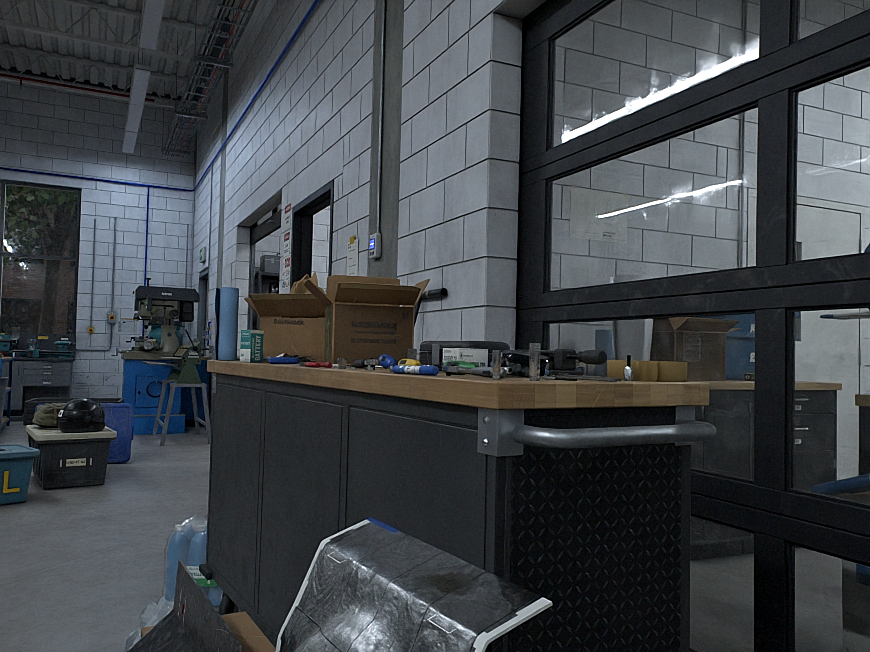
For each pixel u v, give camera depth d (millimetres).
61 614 2723
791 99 1857
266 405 2139
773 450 1853
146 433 8403
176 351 8444
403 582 1194
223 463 2508
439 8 3415
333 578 1354
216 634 1397
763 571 1869
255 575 2164
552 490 1209
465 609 1062
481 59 3016
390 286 2209
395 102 3899
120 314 11255
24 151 10750
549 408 1181
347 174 4589
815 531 1741
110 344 11149
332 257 4815
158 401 8505
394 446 1446
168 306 8577
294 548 1895
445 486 1278
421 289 2371
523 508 1177
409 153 3680
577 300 2621
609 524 1274
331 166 4913
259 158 7137
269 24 6919
